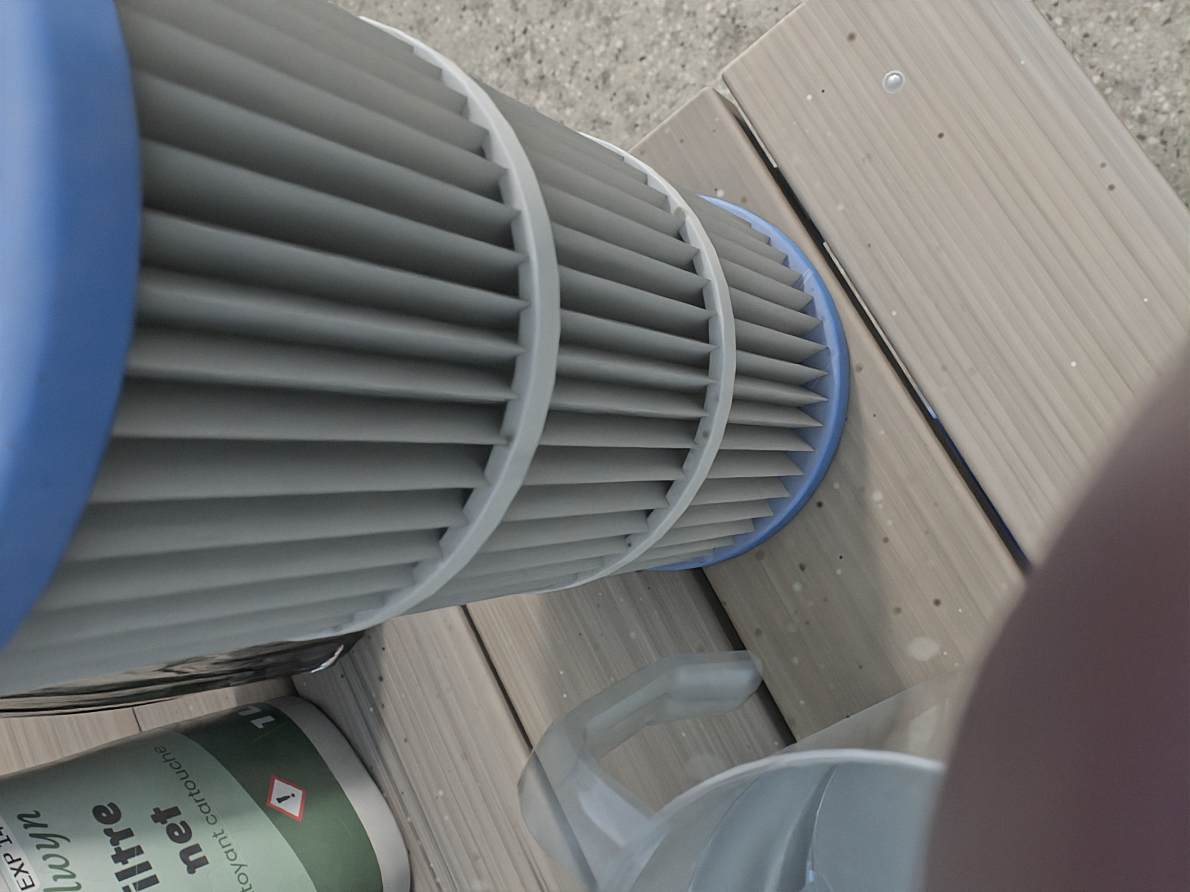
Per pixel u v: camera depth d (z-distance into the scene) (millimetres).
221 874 382
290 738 450
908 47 372
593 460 250
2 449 117
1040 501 349
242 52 159
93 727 520
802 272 371
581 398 228
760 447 324
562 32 1372
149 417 138
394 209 183
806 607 383
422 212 188
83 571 146
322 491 167
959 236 362
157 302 135
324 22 187
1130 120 1074
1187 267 332
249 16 166
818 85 386
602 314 249
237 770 419
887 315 373
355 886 425
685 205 294
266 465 162
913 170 370
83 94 120
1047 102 351
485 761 442
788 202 397
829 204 383
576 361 221
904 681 367
